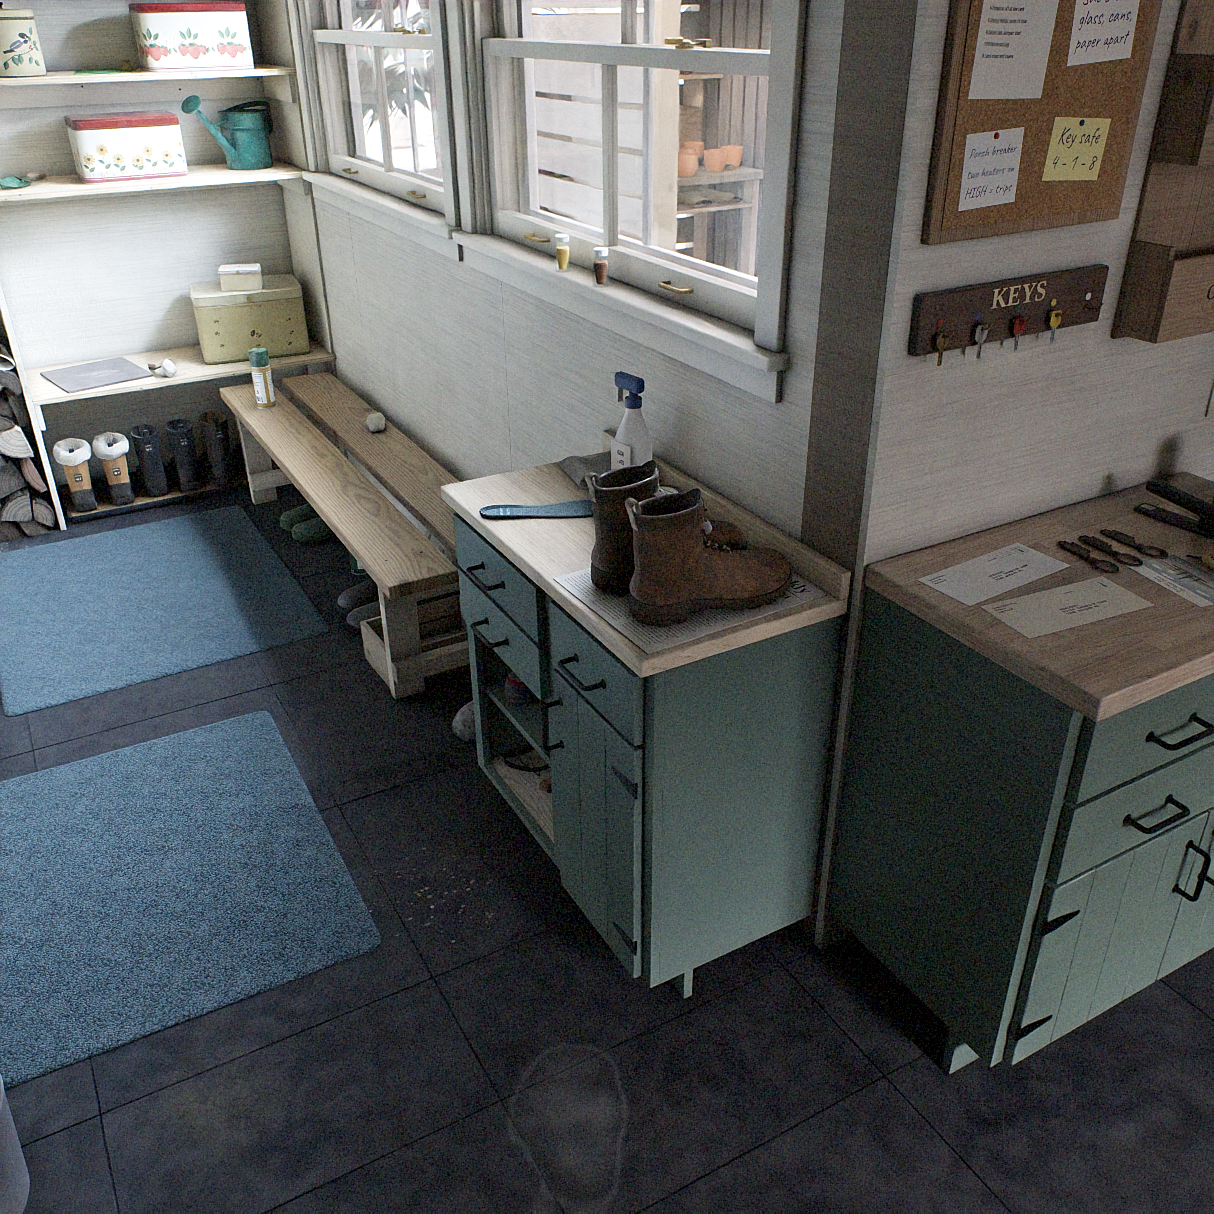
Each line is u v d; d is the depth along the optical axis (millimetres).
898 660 1798
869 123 1552
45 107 3828
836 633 1885
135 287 4204
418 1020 2072
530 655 2107
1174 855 1810
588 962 2193
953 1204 1746
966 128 1509
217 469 4302
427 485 3240
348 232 3750
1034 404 1845
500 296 2790
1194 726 1654
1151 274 1775
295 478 3308
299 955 2209
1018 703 1589
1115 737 1551
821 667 1902
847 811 2030
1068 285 1738
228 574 3688
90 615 3450
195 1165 1818
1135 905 1817
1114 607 1665
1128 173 1725
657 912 1961
